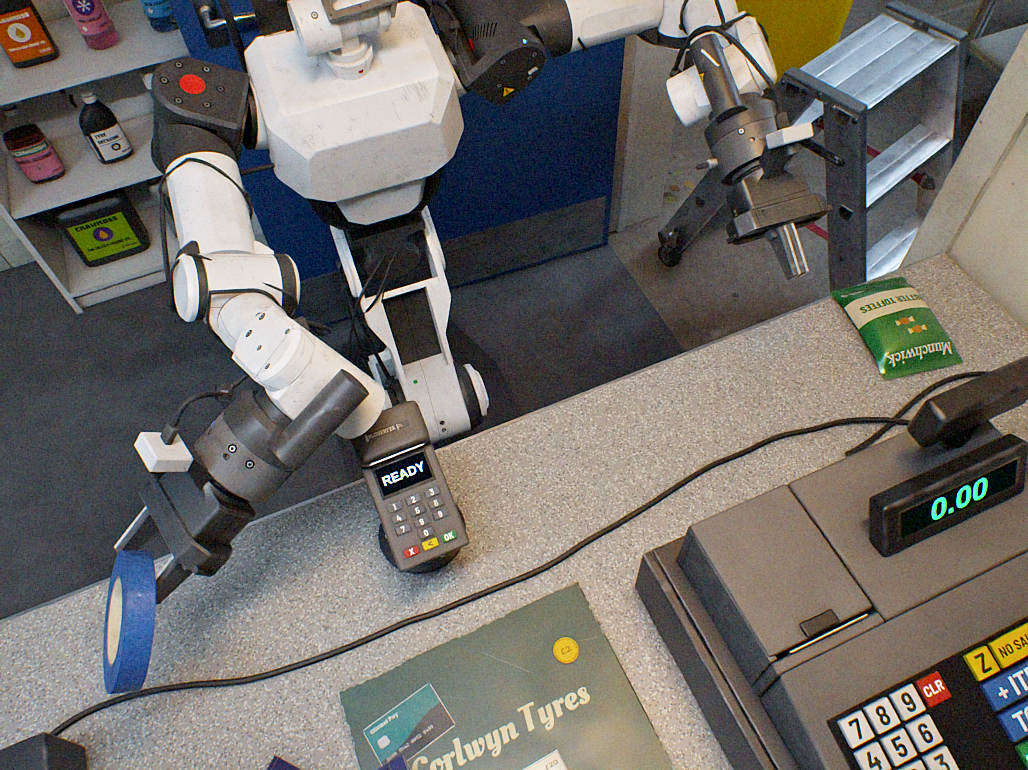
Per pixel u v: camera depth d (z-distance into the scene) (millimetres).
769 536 762
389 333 1415
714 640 794
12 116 2222
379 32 990
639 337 2331
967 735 683
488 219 2278
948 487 734
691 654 809
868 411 1059
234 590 954
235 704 879
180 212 965
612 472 1024
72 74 1949
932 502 733
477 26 1091
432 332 1491
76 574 1981
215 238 944
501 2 1087
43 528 2058
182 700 883
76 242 2376
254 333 758
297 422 705
